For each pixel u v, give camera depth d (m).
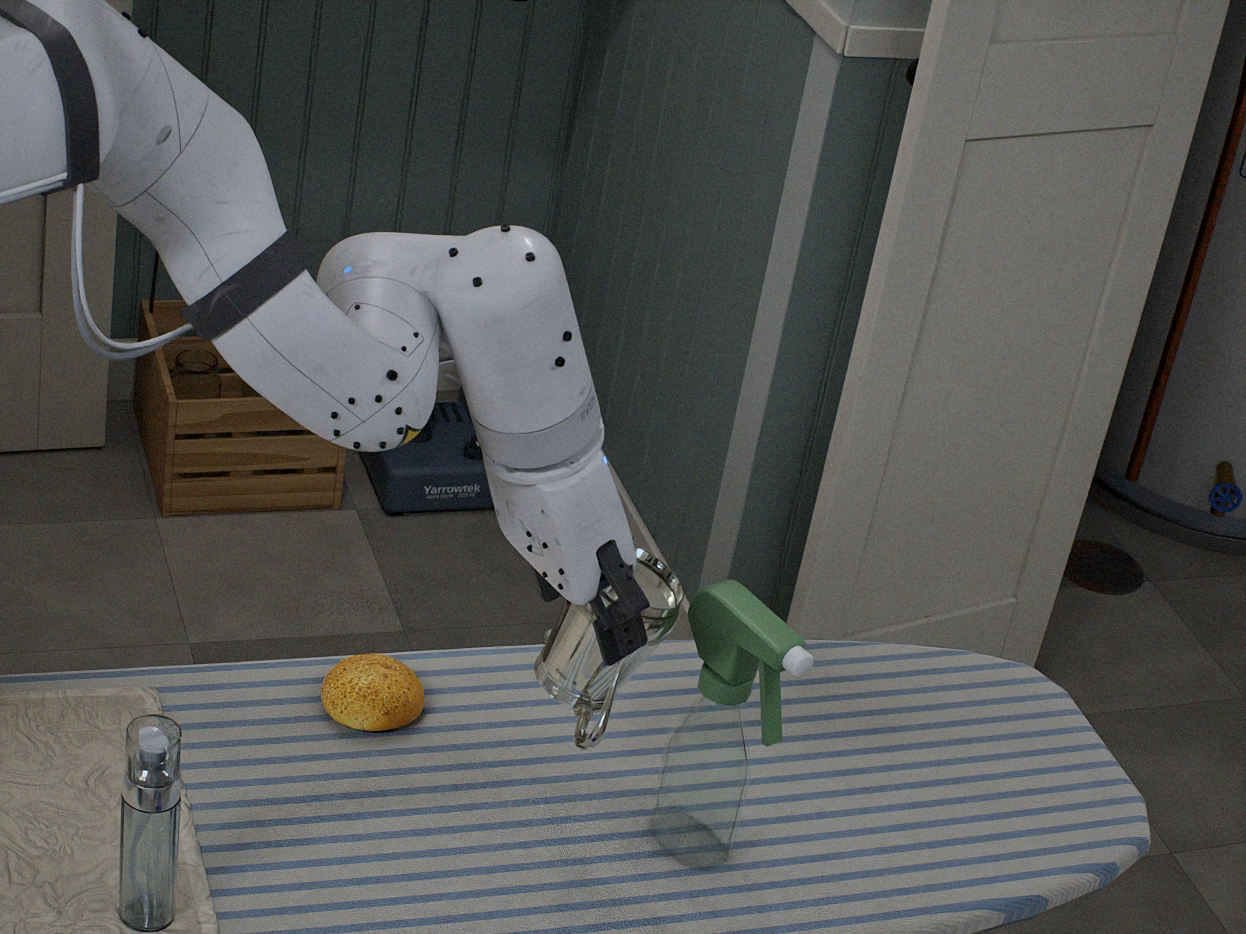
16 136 1.124
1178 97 2.820
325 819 1.602
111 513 3.376
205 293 1.250
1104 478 3.881
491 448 1.385
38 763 1.597
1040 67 2.670
